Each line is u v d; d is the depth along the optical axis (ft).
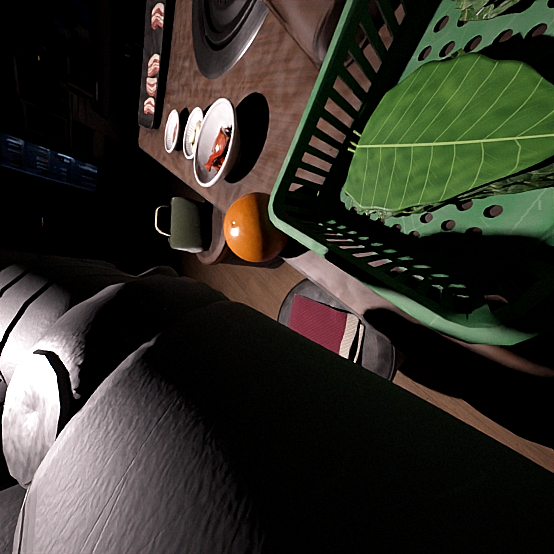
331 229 0.651
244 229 0.665
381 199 0.492
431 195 0.424
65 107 12.960
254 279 4.611
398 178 0.468
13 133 12.280
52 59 12.356
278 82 0.894
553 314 0.272
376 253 0.553
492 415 0.428
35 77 13.089
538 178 0.358
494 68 0.378
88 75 13.915
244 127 1.061
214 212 3.022
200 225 2.918
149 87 2.163
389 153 0.483
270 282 4.249
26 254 0.168
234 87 1.137
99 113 5.822
